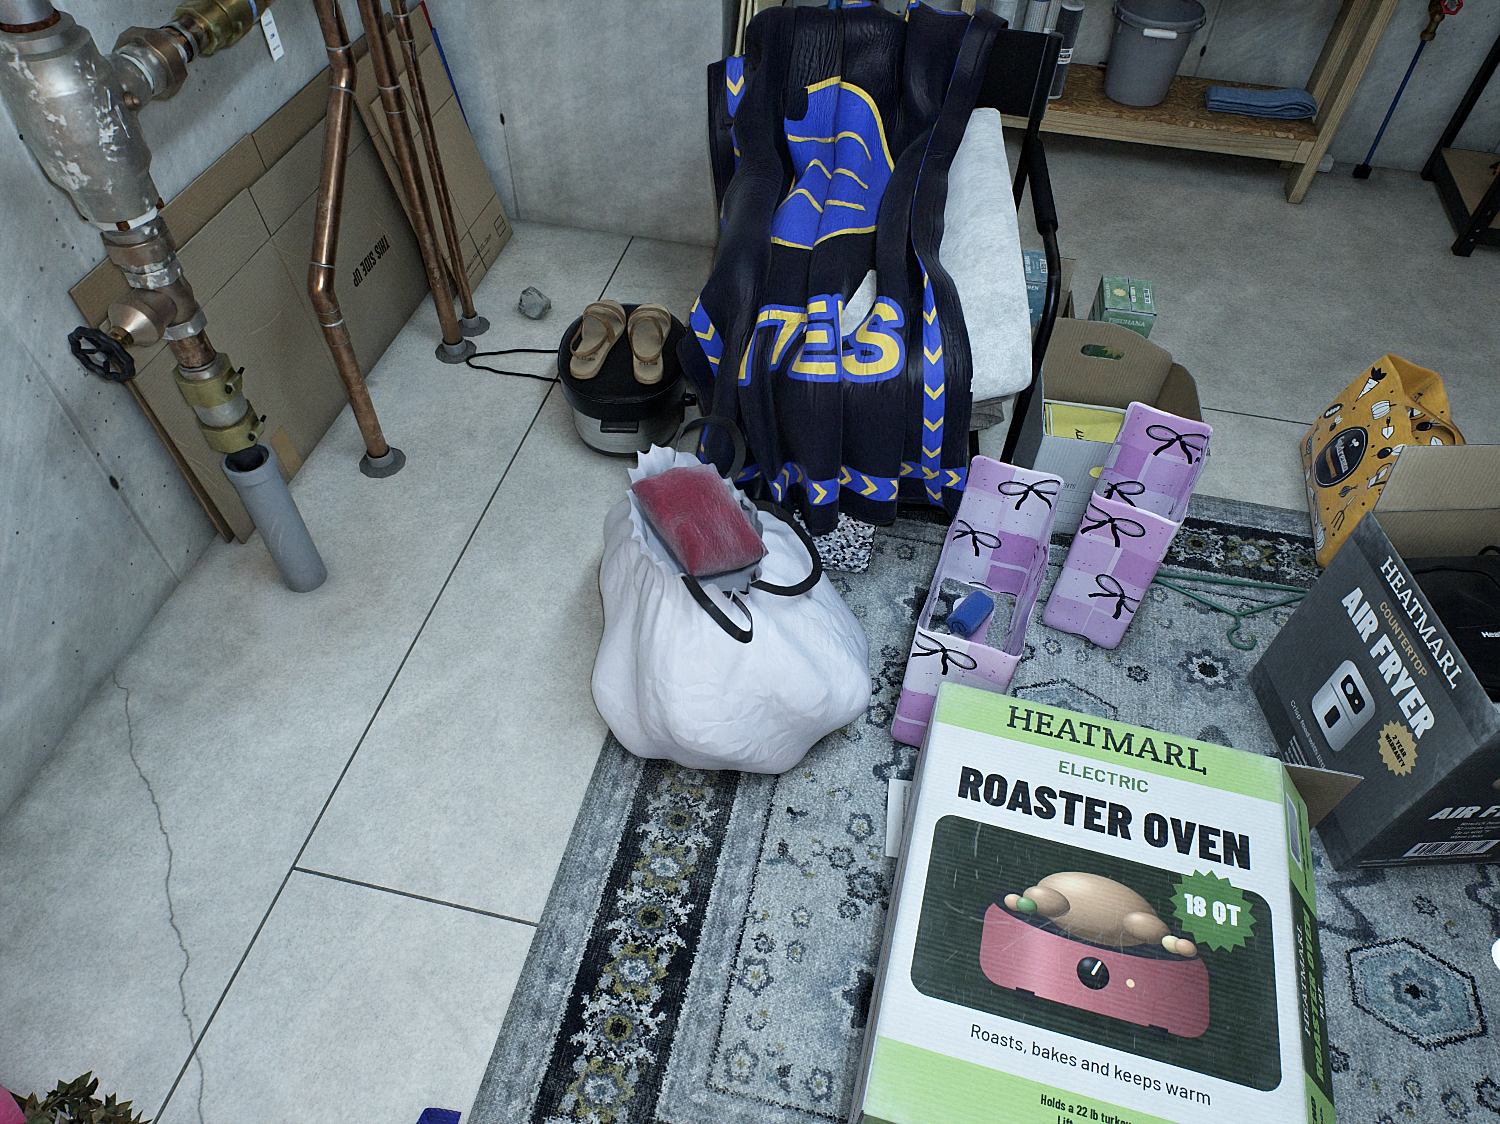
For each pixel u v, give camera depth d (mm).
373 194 2291
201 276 1815
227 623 1886
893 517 1746
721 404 1695
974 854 1346
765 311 1600
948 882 1321
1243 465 2224
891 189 1700
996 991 1233
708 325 1690
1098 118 2886
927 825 1373
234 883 1566
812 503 1699
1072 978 1244
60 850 1594
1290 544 2075
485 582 1964
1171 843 1363
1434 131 2992
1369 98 2963
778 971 1497
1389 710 1475
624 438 2125
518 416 2276
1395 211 2931
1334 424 2106
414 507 2088
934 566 2015
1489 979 1513
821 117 1836
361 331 2309
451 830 1630
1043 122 2928
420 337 2453
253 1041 1419
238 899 1549
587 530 2057
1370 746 1518
